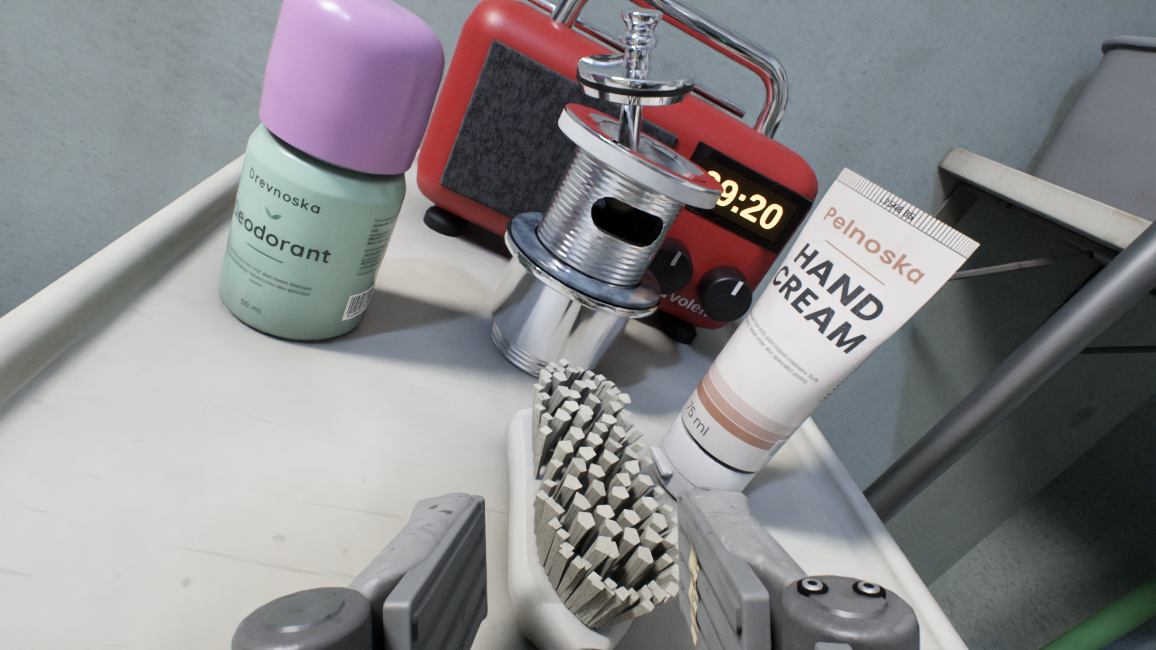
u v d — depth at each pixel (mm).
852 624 62
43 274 415
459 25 363
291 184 160
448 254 292
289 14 147
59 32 341
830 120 423
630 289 224
